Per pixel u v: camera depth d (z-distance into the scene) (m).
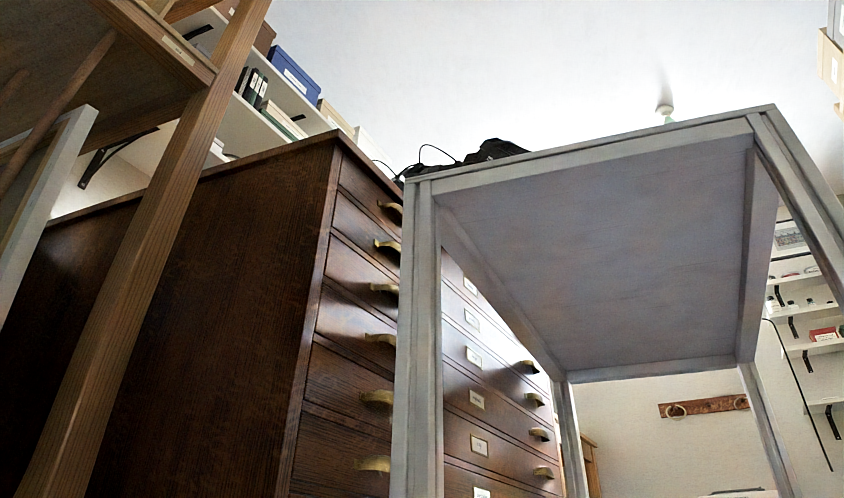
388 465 0.754
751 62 2.490
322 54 2.473
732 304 1.225
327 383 0.737
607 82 2.608
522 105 2.733
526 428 1.366
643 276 1.116
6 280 0.586
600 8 2.267
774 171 0.678
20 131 1.142
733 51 2.439
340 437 0.724
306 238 0.840
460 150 3.009
